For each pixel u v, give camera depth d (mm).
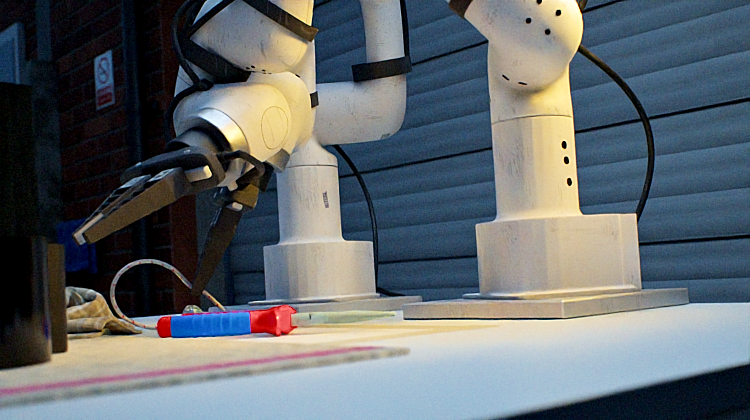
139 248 3054
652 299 850
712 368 379
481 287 895
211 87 928
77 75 3615
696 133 1867
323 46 2781
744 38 1777
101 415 344
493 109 903
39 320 549
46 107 3735
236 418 317
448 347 557
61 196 3750
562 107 880
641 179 1969
